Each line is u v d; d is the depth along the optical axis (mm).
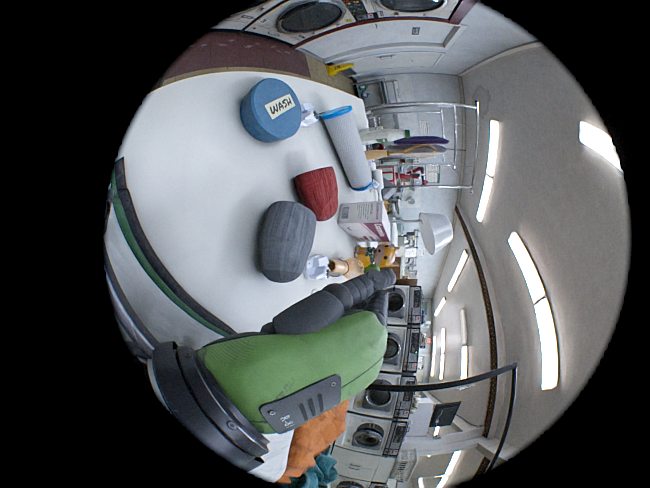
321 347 52
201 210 83
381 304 104
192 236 74
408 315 1996
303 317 61
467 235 3819
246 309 128
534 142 883
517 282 1617
